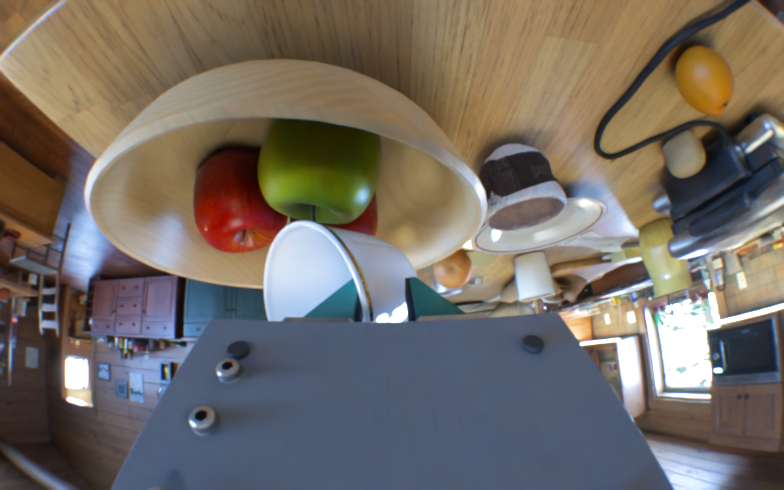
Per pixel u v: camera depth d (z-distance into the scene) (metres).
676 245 0.316
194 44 0.133
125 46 0.116
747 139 0.187
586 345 3.048
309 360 0.071
